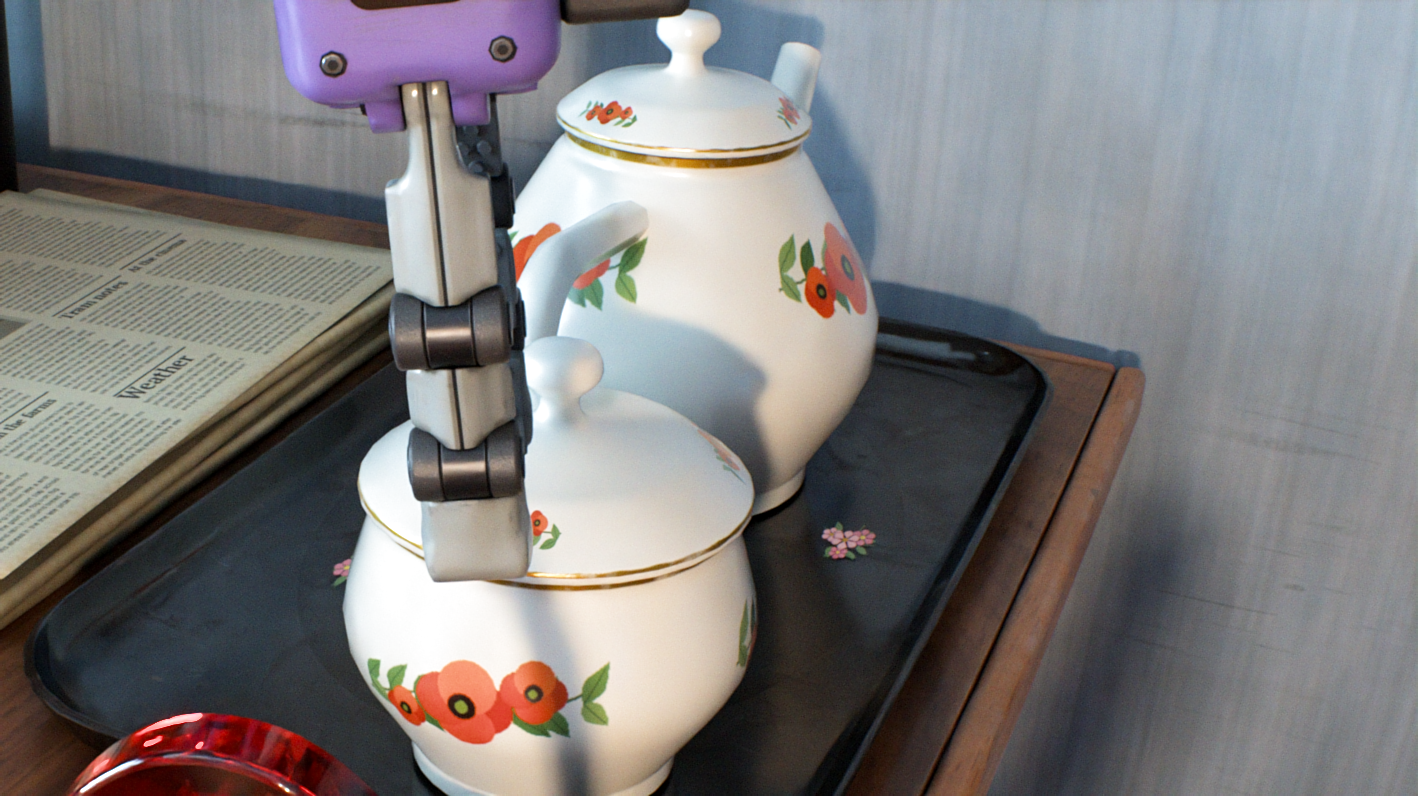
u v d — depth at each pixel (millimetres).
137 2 889
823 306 538
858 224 759
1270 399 702
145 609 523
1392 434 682
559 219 546
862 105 738
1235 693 758
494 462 316
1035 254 727
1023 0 689
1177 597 754
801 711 479
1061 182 710
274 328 665
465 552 329
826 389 543
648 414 434
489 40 278
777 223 533
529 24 277
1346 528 706
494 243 301
